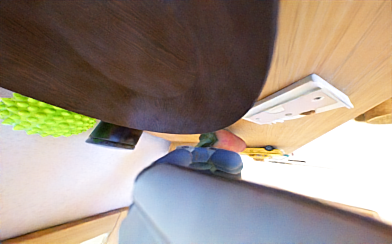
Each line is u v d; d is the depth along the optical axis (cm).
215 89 8.2
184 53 7.3
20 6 5.7
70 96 10.6
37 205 20.5
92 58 8.8
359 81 7.6
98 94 11.6
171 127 14.6
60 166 22.9
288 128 16.9
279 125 16.4
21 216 19.1
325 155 80.6
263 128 18.4
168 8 5.2
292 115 11.8
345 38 5.4
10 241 17.5
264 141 26.3
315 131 16.6
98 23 6.3
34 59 7.8
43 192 21.1
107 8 5.5
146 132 37.0
